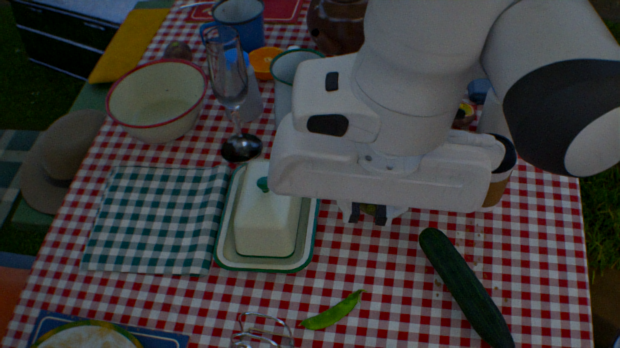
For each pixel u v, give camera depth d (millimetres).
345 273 840
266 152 968
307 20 1080
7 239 1777
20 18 2129
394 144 500
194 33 1156
